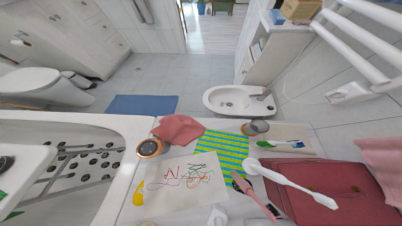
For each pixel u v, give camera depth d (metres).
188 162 0.390
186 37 2.060
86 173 0.709
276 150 0.404
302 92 0.535
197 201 0.332
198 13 2.743
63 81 0.877
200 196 0.338
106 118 0.496
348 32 0.291
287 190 0.257
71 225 0.419
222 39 2.006
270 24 0.479
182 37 1.502
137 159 0.399
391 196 0.215
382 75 0.231
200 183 0.356
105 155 0.763
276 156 0.402
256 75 0.757
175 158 0.400
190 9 2.987
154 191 0.334
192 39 2.014
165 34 1.452
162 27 1.365
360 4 0.270
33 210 0.506
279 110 0.705
